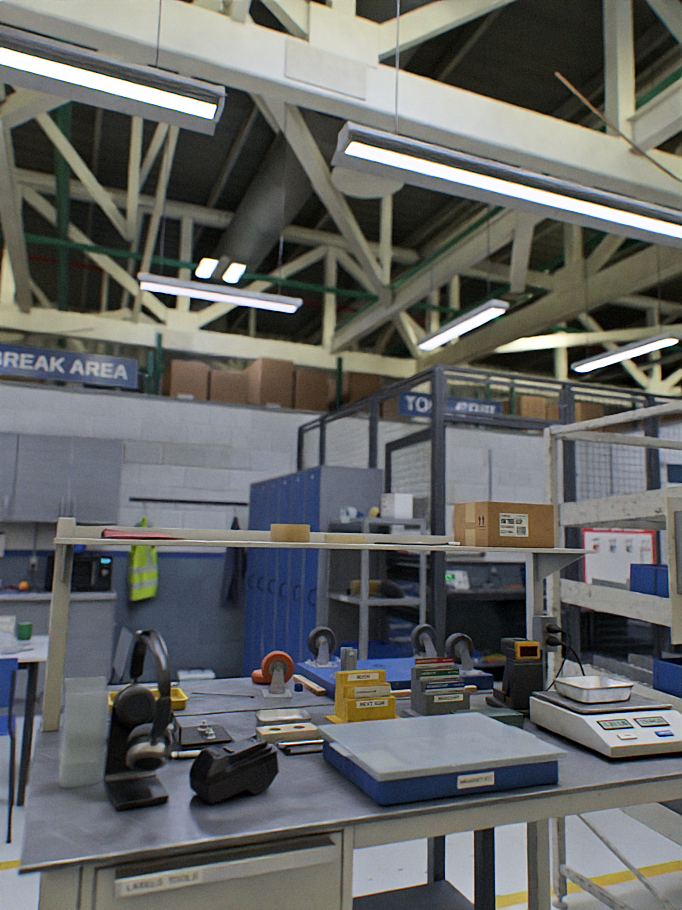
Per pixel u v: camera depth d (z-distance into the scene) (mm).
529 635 2200
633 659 2864
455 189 3450
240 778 1234
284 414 6647
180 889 1082
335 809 1196
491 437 7540
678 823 2185
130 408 6099
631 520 2921
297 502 4793
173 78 2758
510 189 3429
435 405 4180
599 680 1806
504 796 1278
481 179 3341
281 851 1123
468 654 2231
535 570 2209
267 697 2003
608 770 1443
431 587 4070
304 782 1324
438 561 4054
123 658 3891
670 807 2232
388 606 4635
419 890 2303
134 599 5813
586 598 2626
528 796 1295
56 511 5477
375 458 4987
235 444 6427
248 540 1856
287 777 1350
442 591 4042
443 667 1924
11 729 3154
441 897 2262
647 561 4604
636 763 1495
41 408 5819
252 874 1126
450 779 1265
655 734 1564
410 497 4003
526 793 1297
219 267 9606
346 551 4391
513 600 7116
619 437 2972
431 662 1926
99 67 2659
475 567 7275
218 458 6351
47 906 1007
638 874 2283
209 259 9344
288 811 1183
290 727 1618
